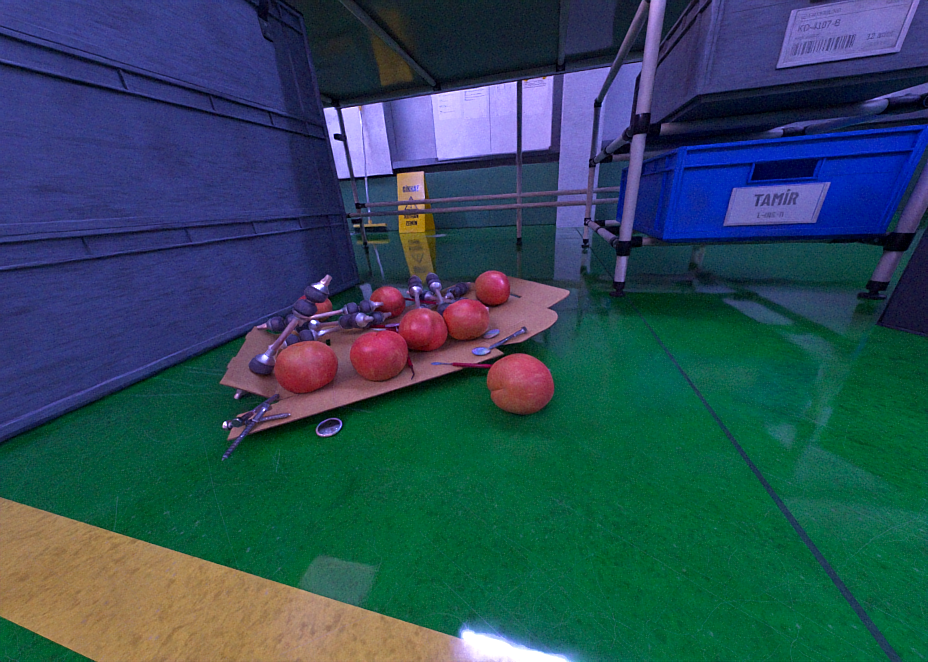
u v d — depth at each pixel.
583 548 0.250
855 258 1.081
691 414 0.389
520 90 1.576
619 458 0.332
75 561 0.263
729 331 0.603
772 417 0.376
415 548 0.257
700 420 0.378
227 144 0.672
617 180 2.810
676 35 0.723
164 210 0.572
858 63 0.526
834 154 0.602
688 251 1.374
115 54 0.493
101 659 0.203
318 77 1.420
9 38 0.404
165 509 0.306
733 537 0.251
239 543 0.270
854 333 0.565
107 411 0.471
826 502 0.274
